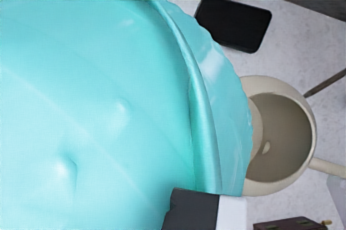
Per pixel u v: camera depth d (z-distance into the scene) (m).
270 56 0.409
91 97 0.088
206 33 0.140
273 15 0.406
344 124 0.412
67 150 0.076
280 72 0.410
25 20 0.107
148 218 0.080
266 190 0.302
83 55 0.099
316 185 0.417
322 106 0.411
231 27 0.381
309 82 0.410
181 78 0.114
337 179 0.400
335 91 0.410
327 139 0.414
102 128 0.084
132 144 0.086
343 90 0.410
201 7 0.390
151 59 0.111
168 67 0.113
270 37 0.408
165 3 0.141
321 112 0.412
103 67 0.099
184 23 0.136
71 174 0.072
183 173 0.094
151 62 0.110
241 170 0.136
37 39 0.098
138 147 0.087
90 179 0.075
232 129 0.128
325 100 0.411
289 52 0.408
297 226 0.391
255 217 0.420
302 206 0.419
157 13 0.132
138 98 0.097
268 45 0.408
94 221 0.070
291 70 0.409
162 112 0.100
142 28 0.121
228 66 0.140
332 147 0.414
